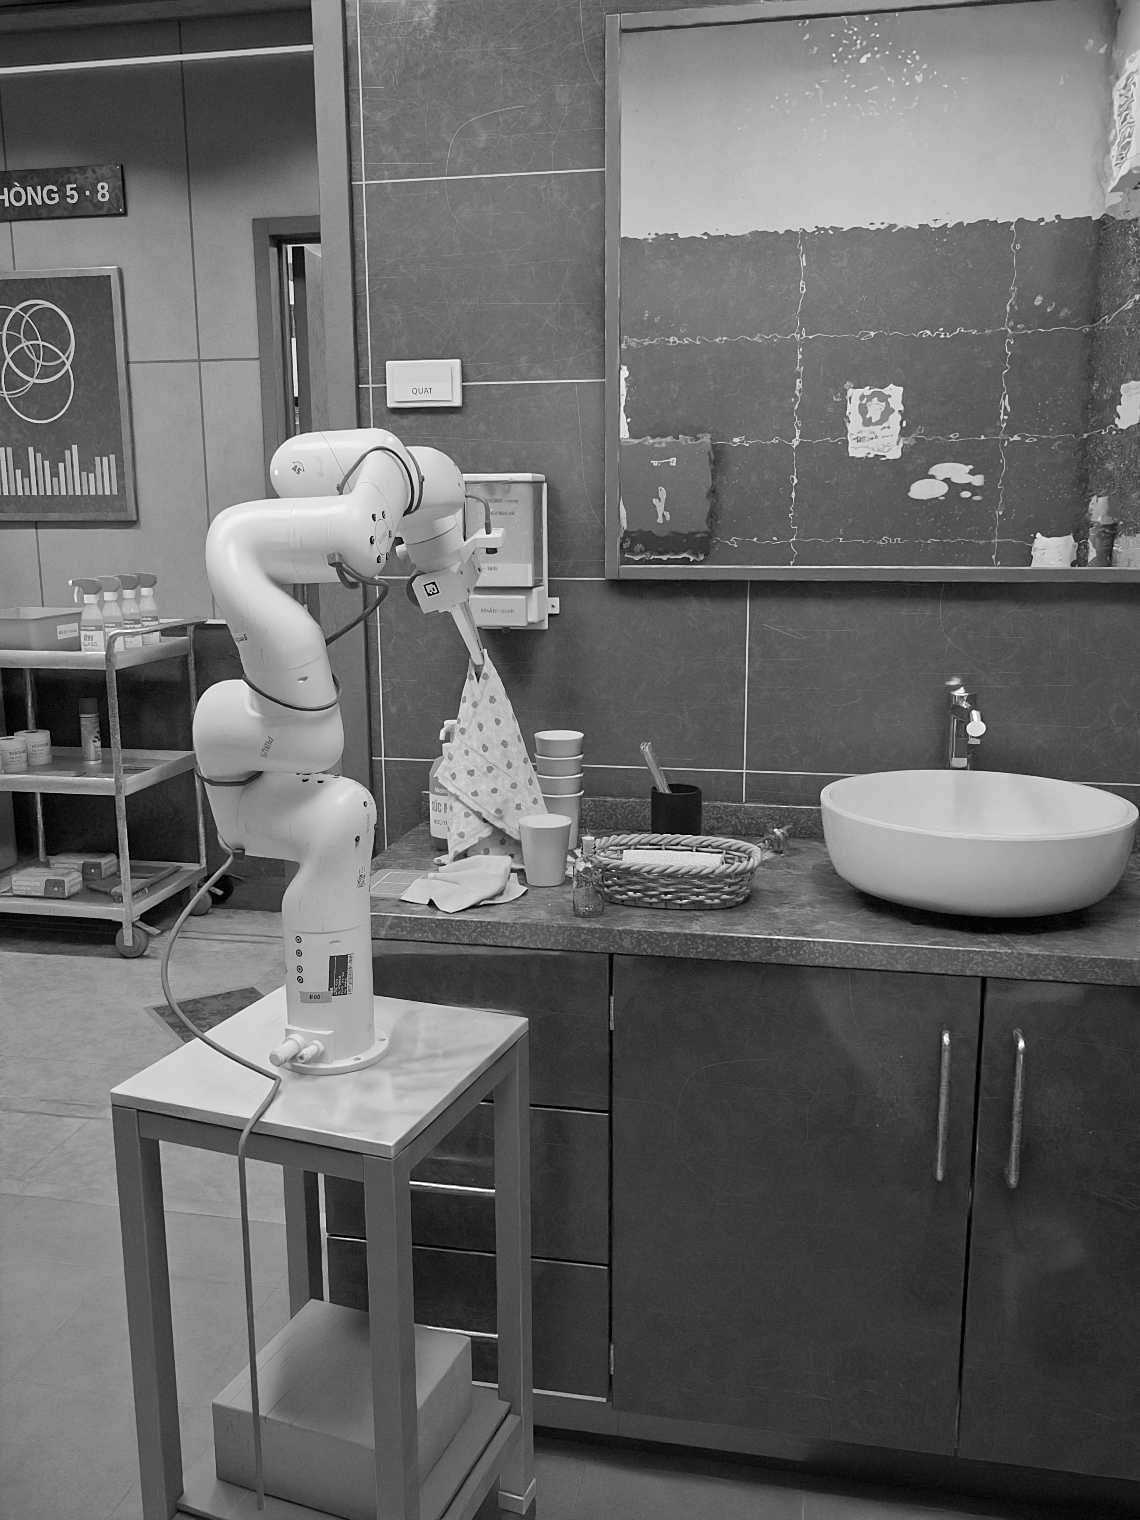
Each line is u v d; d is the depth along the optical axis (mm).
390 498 1317
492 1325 1776
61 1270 2294
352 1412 1461
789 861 1914
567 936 1635
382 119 1981
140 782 3841
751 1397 1720
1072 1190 1580
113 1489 1783
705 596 2024
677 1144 1671
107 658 3664
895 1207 1629
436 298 2017
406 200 1997
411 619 2124
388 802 2194
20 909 3879
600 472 2019
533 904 1714
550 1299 1751
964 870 1551
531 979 1666
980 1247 1617
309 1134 1280
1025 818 1865
